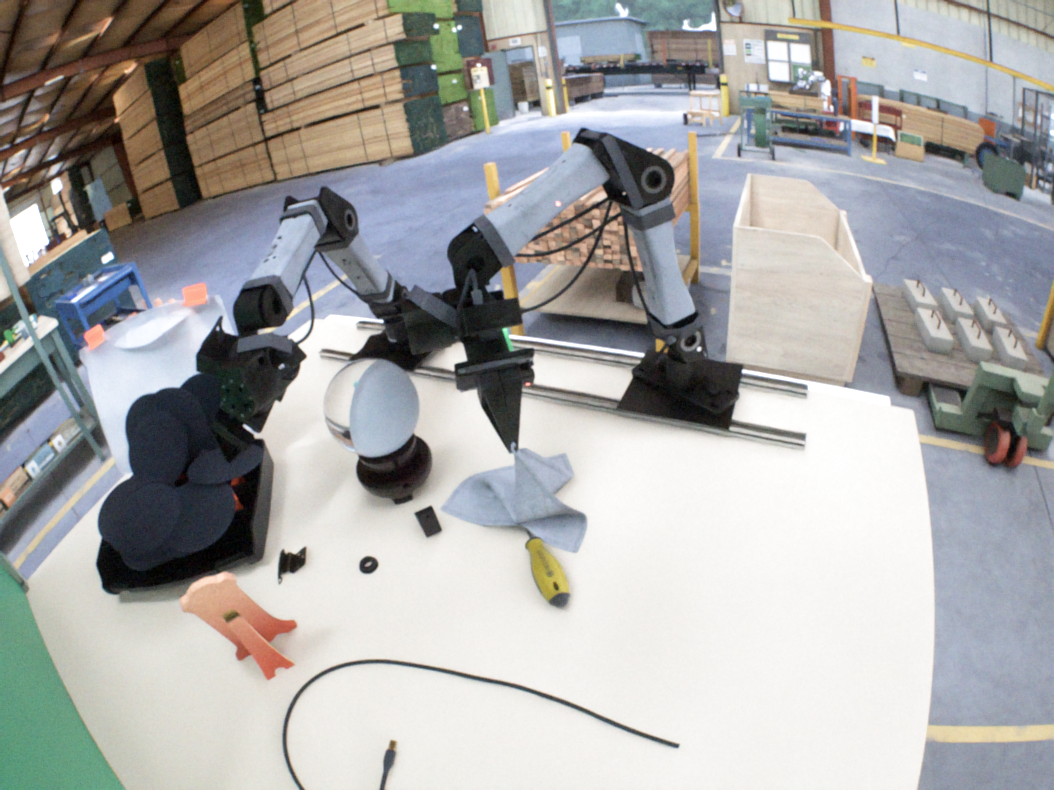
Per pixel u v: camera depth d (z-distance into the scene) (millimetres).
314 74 8483
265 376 597
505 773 426
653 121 9548
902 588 497
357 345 1208
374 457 732
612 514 694
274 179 11091
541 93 12220
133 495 687
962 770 660
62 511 1978
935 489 1427
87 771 311
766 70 9312
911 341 1974
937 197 4423
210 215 9491
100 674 506
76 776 276
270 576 669
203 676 527
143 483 713
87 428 2260
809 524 615
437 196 5681
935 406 1662
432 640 570
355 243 841
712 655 501
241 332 622
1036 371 1616
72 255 3374
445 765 438
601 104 14246
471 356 648
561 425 863
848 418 763
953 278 2695
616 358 968
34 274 3006
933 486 1440
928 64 6968
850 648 459
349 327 1299
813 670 452
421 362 1046
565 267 2883
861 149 6789
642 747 430
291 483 833
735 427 766
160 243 8481
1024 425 1191
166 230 10017
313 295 3677
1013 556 1092
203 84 10107
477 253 608
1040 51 4654
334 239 795
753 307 1874
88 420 2339
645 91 19318
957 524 1282
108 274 2623
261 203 8608
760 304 1852
